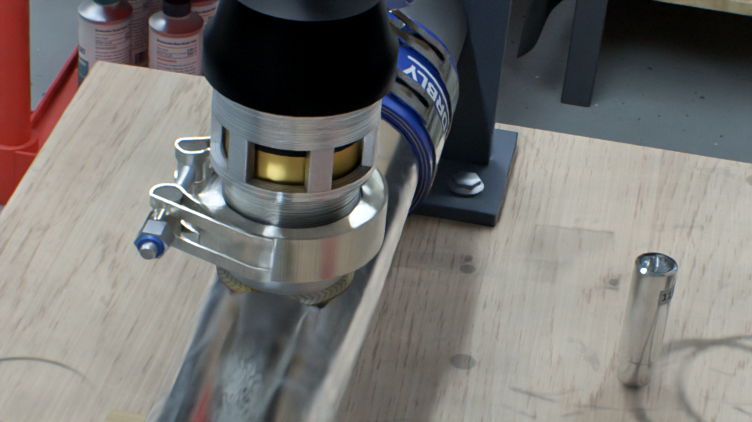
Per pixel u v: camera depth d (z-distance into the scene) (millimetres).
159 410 704
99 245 955
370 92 696
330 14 679
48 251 947
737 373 923
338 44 682
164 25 2506
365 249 738
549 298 956
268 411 697
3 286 922
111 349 893
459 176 1009
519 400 892
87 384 871
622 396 902
